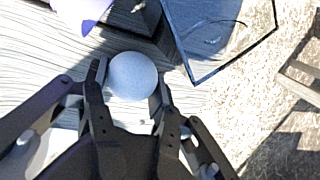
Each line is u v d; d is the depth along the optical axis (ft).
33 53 0.467
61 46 0.496
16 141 0.218
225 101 4.203
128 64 0.463
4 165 0.215
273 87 4.860
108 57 0.553
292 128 5.922
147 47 0.591
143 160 0.269
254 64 4.314
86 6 0.365
